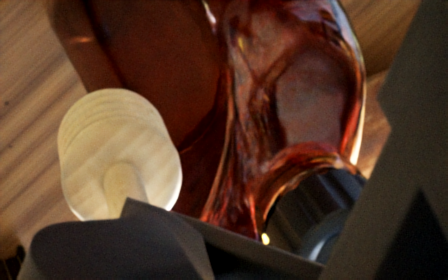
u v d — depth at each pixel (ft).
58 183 1.797
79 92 1.736
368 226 0.204
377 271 0.195
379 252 0.197
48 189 1.797
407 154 0.198
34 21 1.661
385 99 0.214
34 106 1.724
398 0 1.836
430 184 0.187
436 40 0.201
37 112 1.730
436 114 0.192
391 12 1.842
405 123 0.202
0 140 1.732
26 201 1.795
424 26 0.207
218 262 0.487
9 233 1.812
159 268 0.333
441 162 0.185
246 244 0.482
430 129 0.193
